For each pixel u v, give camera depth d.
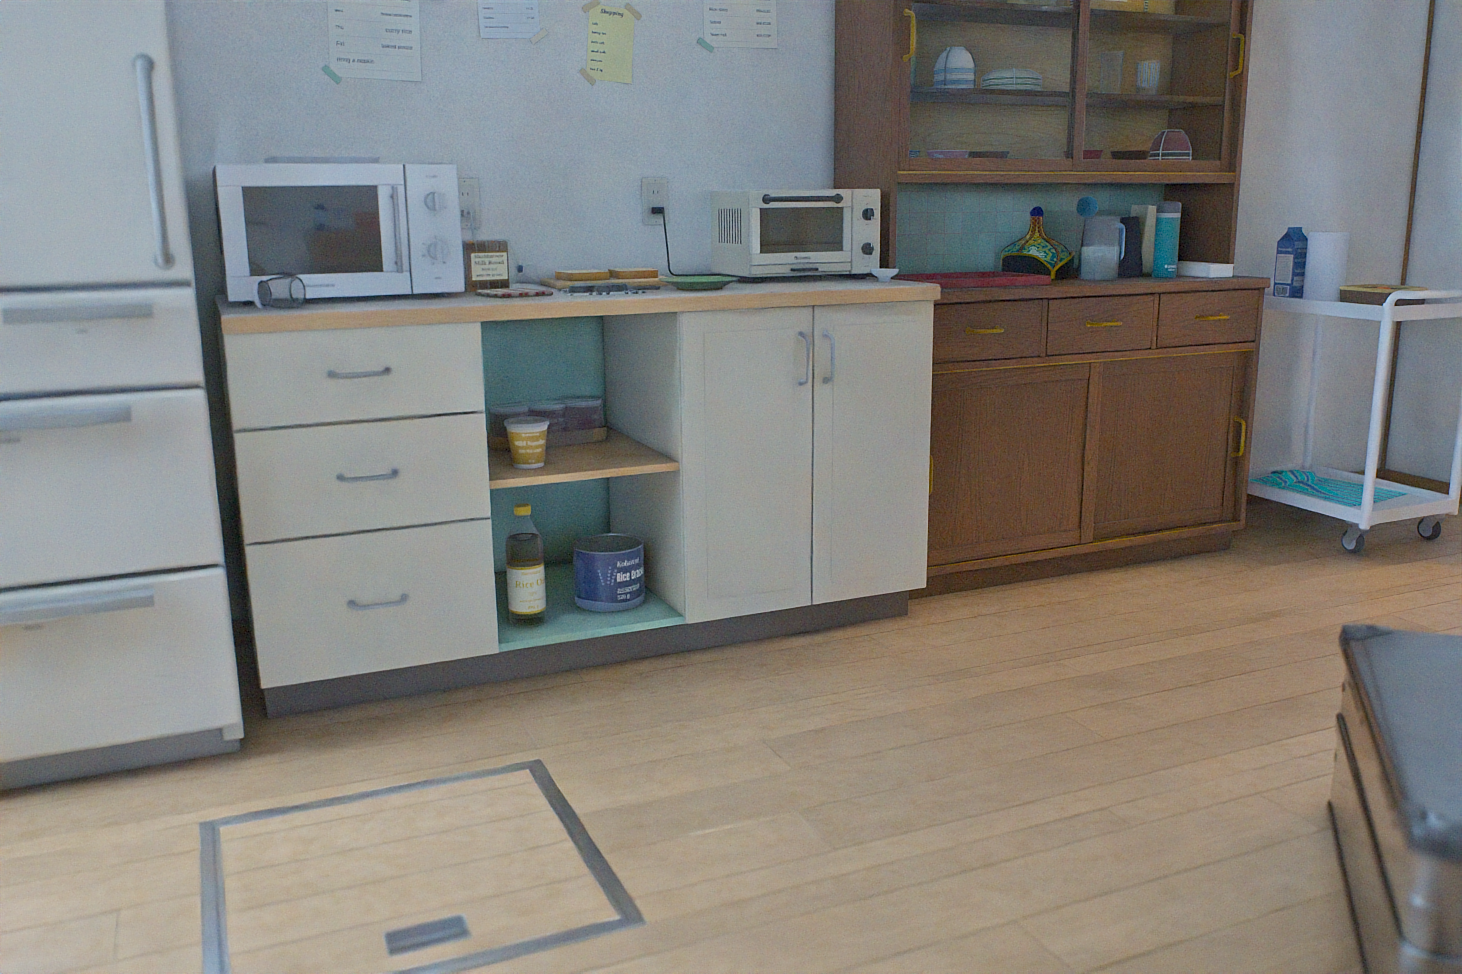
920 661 3.011
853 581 3.165
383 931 1.912
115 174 2.173
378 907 1.977
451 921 1.950
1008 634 3.193
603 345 3.377
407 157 3.087
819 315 2.967
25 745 2.309
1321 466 4.410
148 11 2.141
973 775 2.412
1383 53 4.327
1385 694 1.897
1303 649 3.058
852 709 2.732
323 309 2.518
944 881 2.038
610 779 2.413
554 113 3.211
